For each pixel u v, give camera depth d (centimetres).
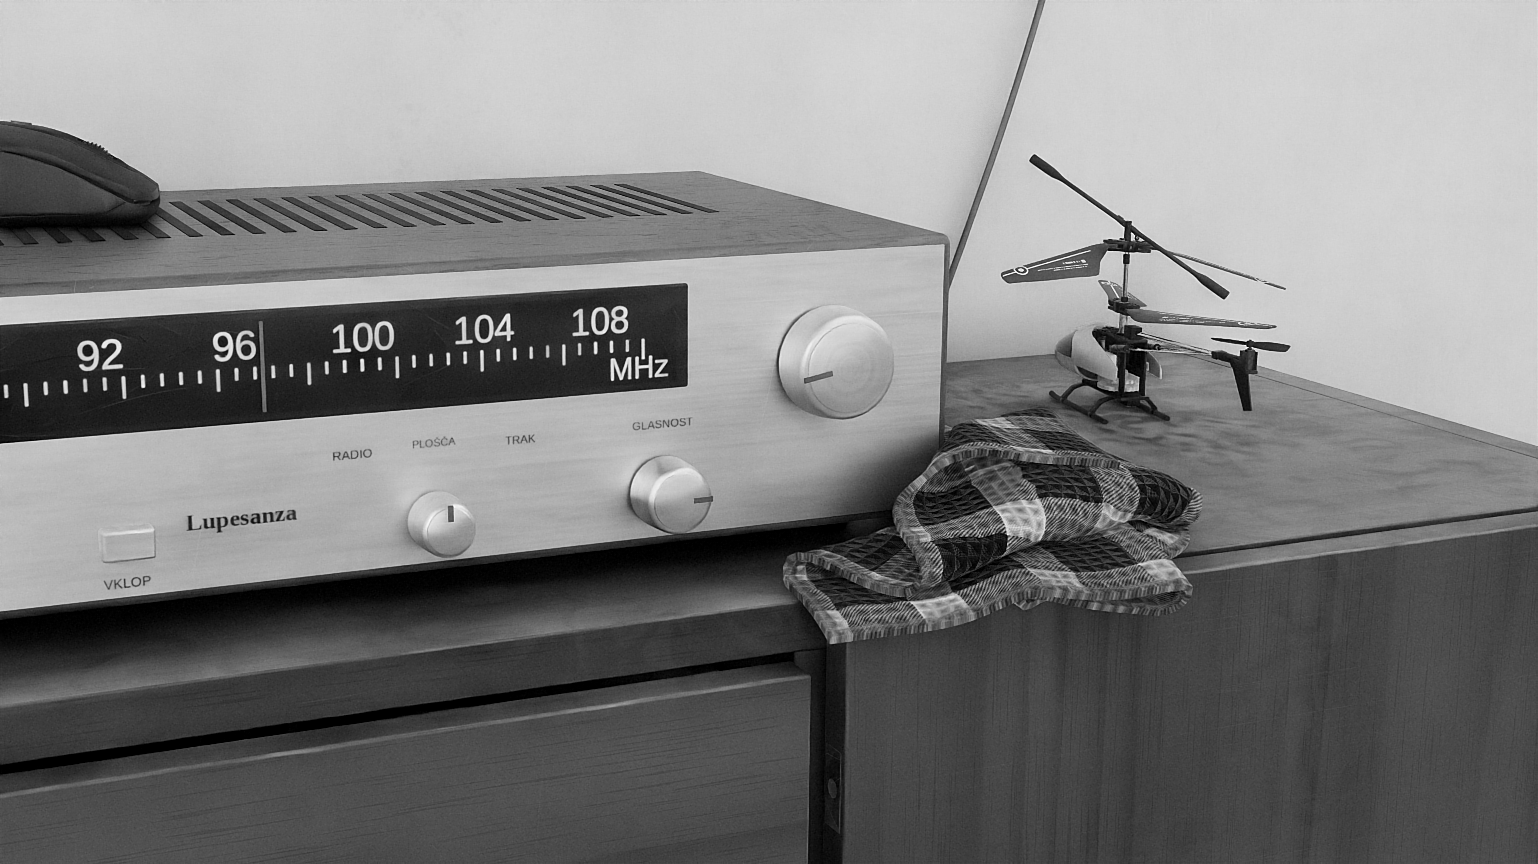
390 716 111.5
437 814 74.4
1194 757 88.1
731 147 119.2
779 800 80.2
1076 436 90.8
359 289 77.1
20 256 78.2
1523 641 94.6
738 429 84.7
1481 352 145.3
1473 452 105.4
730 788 79.2
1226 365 126.1
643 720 77.1
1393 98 137.7
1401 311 141.7
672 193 99.2
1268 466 102.2
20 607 74.5
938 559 80.9
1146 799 87.5
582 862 77.2
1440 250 142.0
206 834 71.1
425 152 112.0
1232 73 132.1
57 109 104.0
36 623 77.4
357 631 76.9
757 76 118.9
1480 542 92.3
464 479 80.3
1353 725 91.4
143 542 75.1
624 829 77.7
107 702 70.7
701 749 78.3
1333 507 95.0
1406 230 140.4
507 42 112.6
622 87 115.8
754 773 79.5
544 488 81.7
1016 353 129.8
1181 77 130.6
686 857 79.0
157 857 70.5
